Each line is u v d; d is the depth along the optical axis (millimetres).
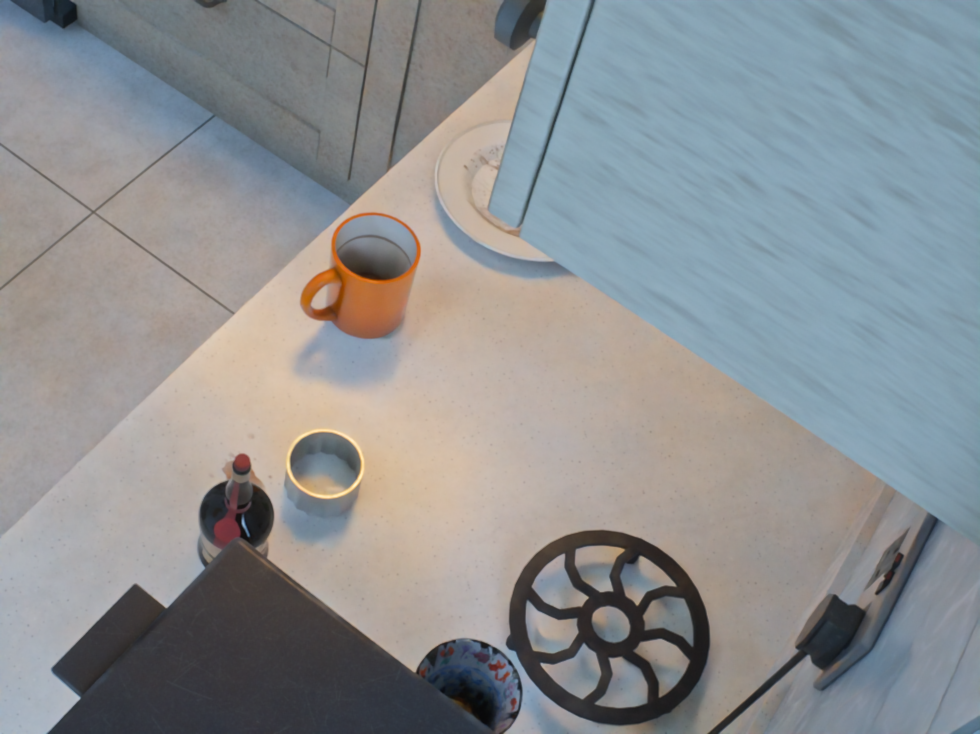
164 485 1091
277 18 2135
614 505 1160
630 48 498
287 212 2457
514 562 1110
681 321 586
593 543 1101
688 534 1157
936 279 481
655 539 1148
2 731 946
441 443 1165
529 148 573
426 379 1201
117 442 1105
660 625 1100
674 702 1029
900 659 725
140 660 664
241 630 684
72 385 2160
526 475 1162
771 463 1217
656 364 1259
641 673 1071
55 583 1022
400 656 1043
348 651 688
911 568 856
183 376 1155
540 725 1030
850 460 1236
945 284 480
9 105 2489
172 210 2410
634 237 568
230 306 2311
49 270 2283
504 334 1246
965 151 436
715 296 562
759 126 485
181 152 2496
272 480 1113
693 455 1206
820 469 1224
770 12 448
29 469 2057
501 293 1274
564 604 1096
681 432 1219
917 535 872
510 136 575
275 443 1134
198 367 1163
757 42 460
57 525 1051
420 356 1214
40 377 2157
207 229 2400
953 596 701
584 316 1277
